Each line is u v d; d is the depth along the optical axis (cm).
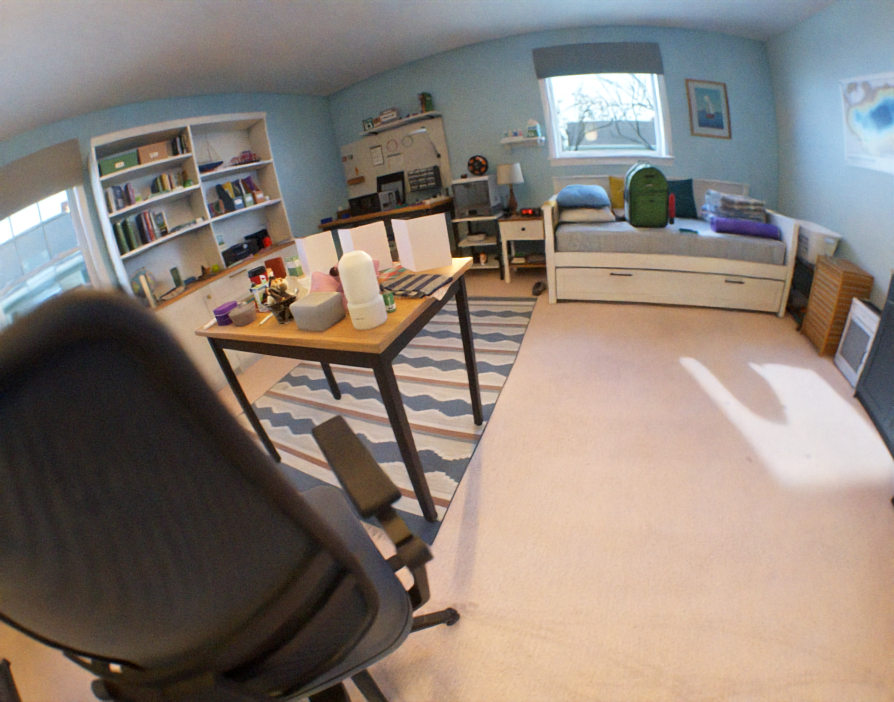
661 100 203.1
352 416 168.9
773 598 43.6
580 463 117.0
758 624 40.1
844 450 65.2
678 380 142.5
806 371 112.8
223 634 19.6
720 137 191.4
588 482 108.3
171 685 12.2
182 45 108.6
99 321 9.3
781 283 154.0
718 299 186.7
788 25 68.3
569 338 199.6
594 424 133.0
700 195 227.9
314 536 25.2
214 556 16.9
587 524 93.6
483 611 75.7
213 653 15.4
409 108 305.0
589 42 201.9
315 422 168.9
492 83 260.7
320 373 215.3
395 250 355.9
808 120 105.0
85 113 103.7
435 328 244.6
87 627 8.4
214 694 13.6
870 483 45.1
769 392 113.3
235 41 135.4
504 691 53.0
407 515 111.1
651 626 56.9
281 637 26.5
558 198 235.5
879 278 70.5
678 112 201.8
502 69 249.1
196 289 191.4
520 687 53.1
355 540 56.0
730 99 167.6
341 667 34.9
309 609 29.6
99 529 9.9
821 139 98.1
